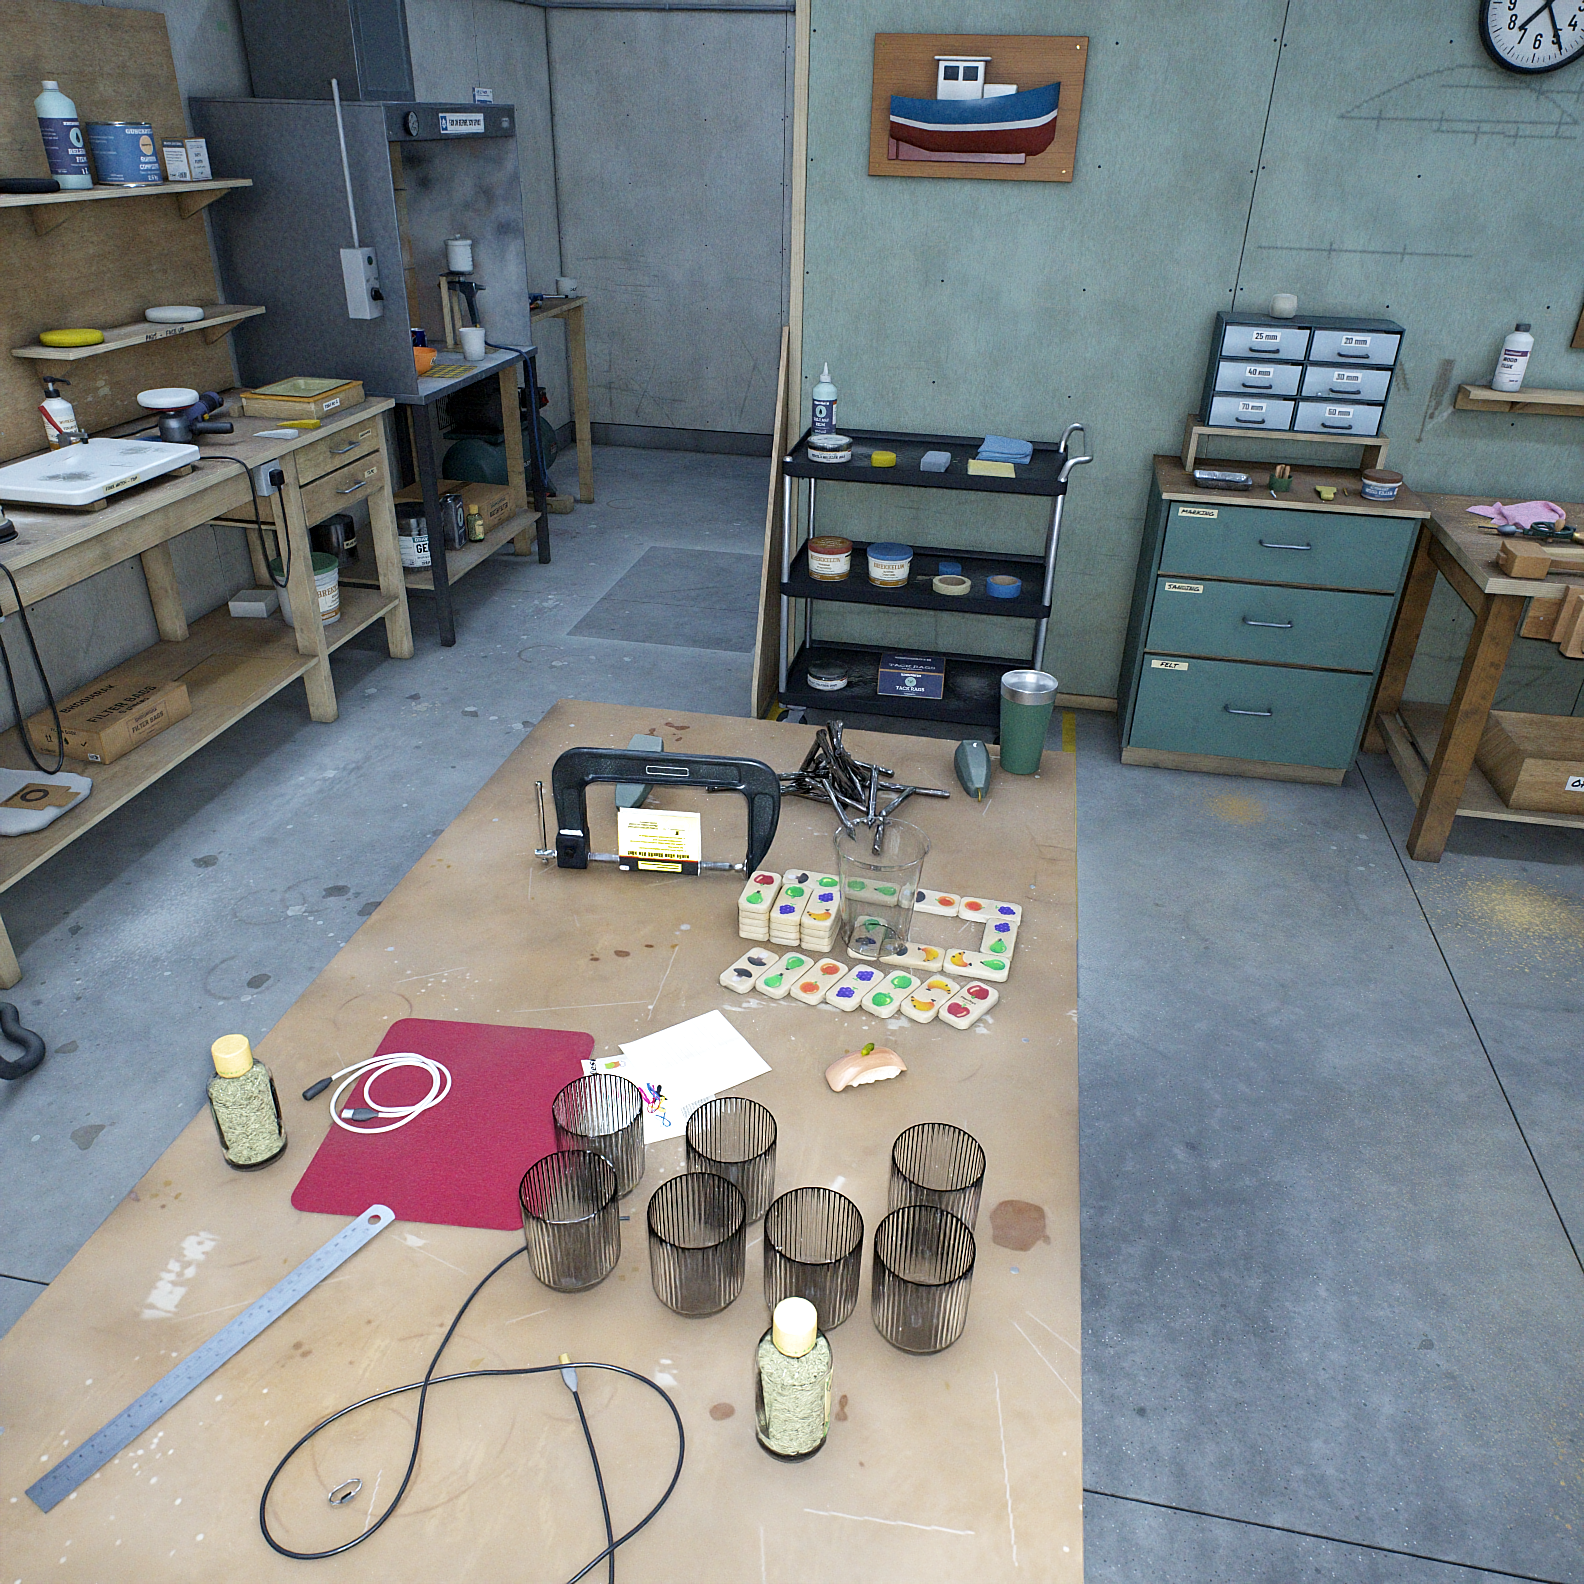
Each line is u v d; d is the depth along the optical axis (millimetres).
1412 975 2850
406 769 3607
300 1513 916
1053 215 3410
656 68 6112
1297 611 3379
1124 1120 2416
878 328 3639
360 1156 1222
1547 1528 1732
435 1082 1310
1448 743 3127
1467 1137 2398
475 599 4847
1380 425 3333
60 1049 2522
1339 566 3301
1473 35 3044
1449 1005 2756
